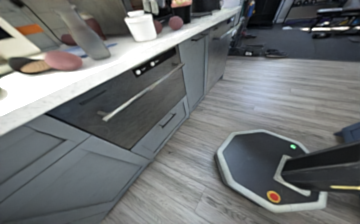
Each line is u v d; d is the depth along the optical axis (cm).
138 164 72.8
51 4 57.3
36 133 28.2
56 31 62.1
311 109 113.8
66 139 33.5
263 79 159.2
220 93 148.1
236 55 226.2
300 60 184.7
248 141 73.1
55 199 38.9
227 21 96.5
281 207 50.0
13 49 37.3
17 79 32.4
